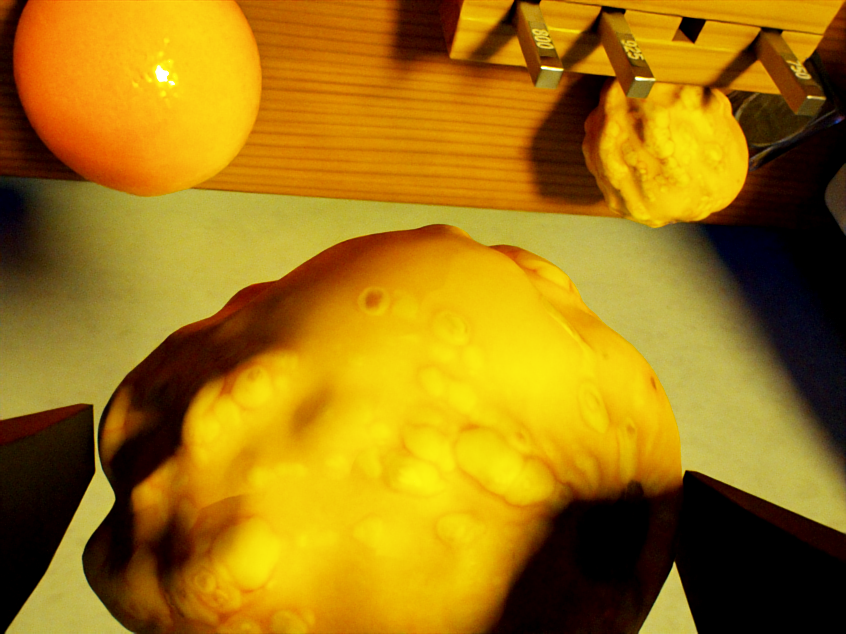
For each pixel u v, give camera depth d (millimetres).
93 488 285
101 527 90
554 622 74
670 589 303
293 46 314
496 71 334
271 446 73
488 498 70
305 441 71
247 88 261
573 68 289
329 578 72
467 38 274
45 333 323
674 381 372
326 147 357
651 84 249
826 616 69
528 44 251
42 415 86
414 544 71
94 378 314
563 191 395
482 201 395
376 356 72
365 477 70
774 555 77
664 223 345
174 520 78
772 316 414
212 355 82
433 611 69
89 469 95
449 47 280
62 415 87
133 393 94
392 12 307
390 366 72
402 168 372
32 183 375
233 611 73
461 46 276
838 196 384
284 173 367
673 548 87
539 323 76
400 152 364
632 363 83
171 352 92
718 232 451
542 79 243
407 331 73
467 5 264
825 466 357
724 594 84
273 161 360
